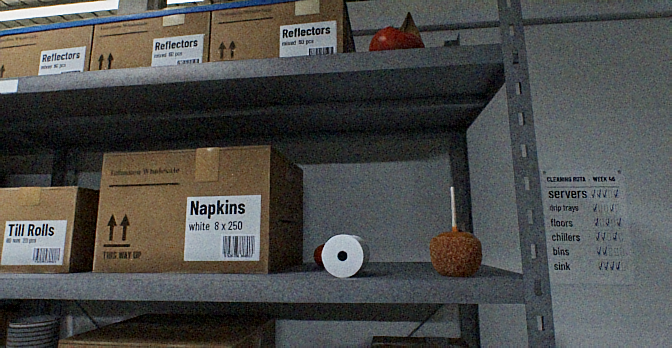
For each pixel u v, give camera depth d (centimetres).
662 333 90.0
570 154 99.5
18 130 93.7
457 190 99.3
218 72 63.7
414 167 103.8
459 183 99.5
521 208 54.0
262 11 72.4
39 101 79.8
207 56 72.7
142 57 74.9
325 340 99.1
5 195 73.5
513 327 94.3
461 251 56.2
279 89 75.4
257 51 71.1
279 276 61.6
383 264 88.5
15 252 71.3
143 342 65.8
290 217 81.9
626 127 98.9
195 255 68.8
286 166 80.0
